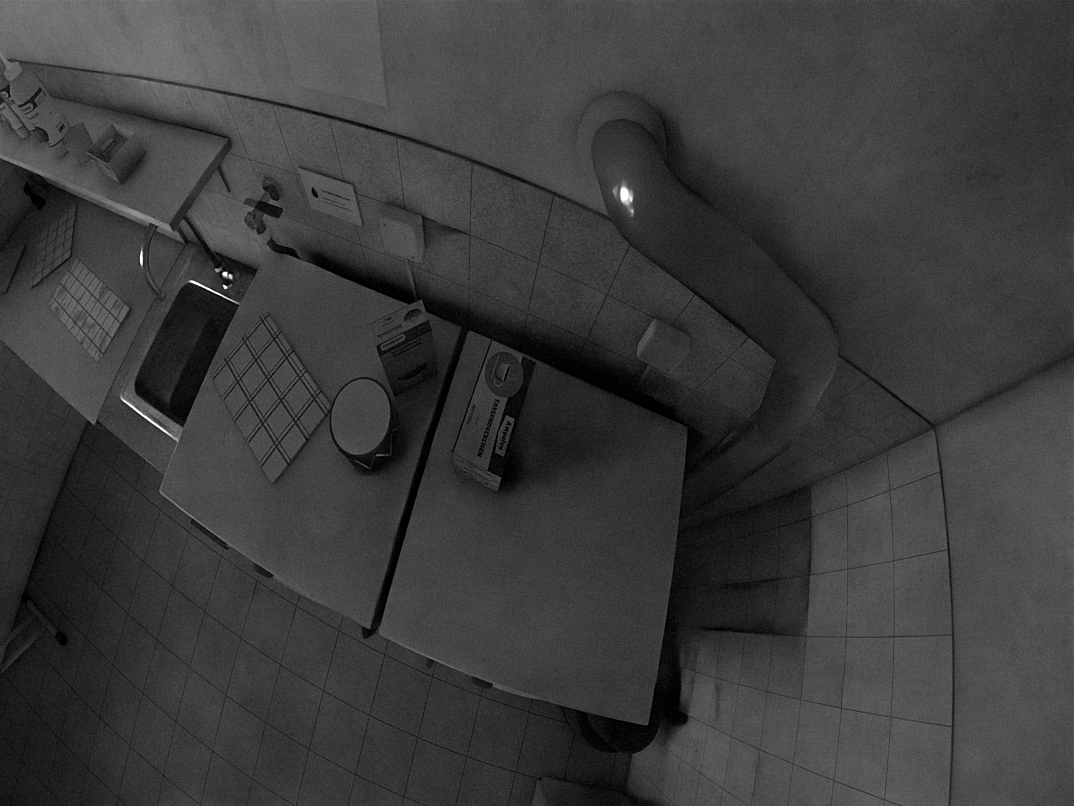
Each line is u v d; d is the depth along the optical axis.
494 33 0.425
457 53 0.456
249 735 1.293
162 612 1.341
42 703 0.965
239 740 1.271
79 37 0.454
